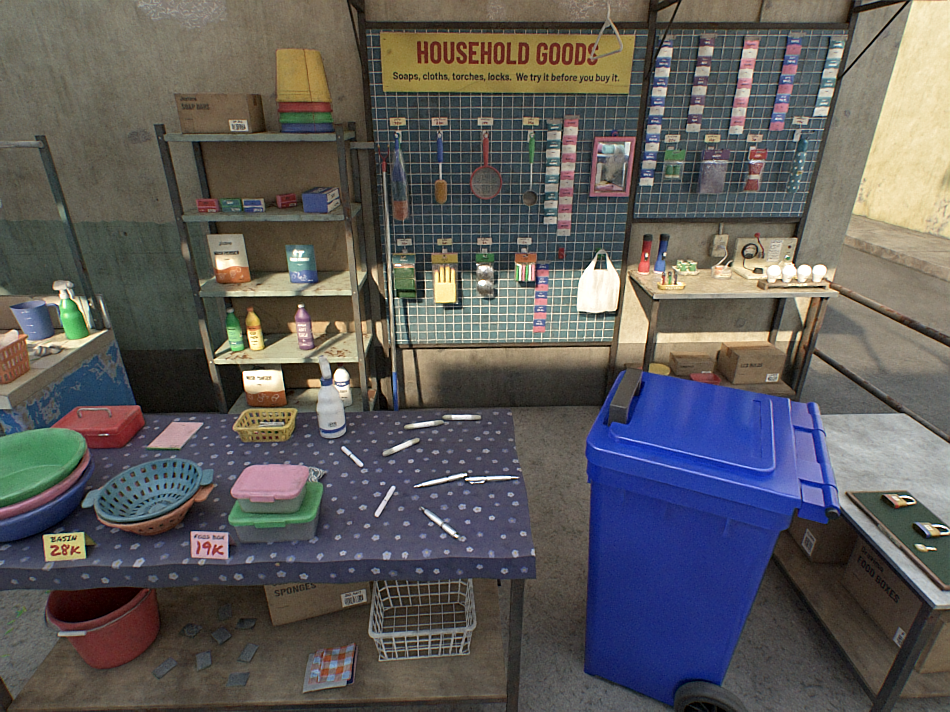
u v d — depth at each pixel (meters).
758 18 2.488
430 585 1.786
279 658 1.551
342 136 2.314
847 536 1.944
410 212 2.763
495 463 1.532
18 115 2.566
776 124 2.626
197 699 1.444
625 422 1.429
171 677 1.500
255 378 2.924
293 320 3.018
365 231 2.842
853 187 2.821
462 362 3.179
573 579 2.108
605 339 3.093
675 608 1.467
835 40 2.483
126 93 2.540
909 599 1.631
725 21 2.489
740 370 2.871
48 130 2.597
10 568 1.192
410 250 2.845
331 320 3.025
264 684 1.481
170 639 1.607
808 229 2.907
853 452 1.920
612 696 1.689
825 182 2.806
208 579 1.223
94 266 2.877
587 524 2.385
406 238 2.818
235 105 2.309
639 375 1.566
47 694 1.457
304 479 1.250
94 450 1.594
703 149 2.676
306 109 2.320
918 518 1.593
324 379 1.591
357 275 2.826
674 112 2.601
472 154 2.654
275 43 2.473
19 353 1.938
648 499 1.355
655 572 1.444
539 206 2.769
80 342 2.229
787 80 2.547
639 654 1.602
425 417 1.759
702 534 1.329
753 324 3.131
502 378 3.231
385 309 2.985
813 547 1.984
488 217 2.785
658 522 1.371
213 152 2.641
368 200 2.777
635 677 1.652
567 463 2.792
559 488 2.610
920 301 5.098
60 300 2.315
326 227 2.809
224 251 2.632
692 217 2.816
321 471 1.474
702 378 2.923
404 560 1.210
